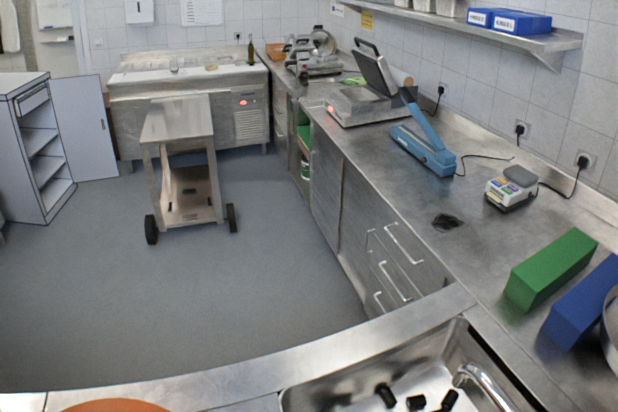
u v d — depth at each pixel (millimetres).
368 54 1816
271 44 3318
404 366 697
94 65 2969
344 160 1524
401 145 1586
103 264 1709
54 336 1194
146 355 1217
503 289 763
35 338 1152
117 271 1678
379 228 1281
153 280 1660
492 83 1521
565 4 1129
